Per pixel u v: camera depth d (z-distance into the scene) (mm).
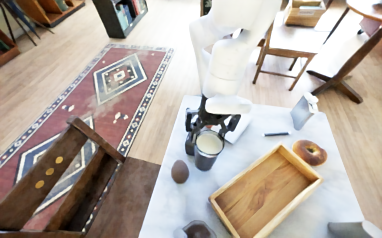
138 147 1409
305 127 630
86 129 628
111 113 1642
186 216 474
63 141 556
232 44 282
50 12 2993
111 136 1481
